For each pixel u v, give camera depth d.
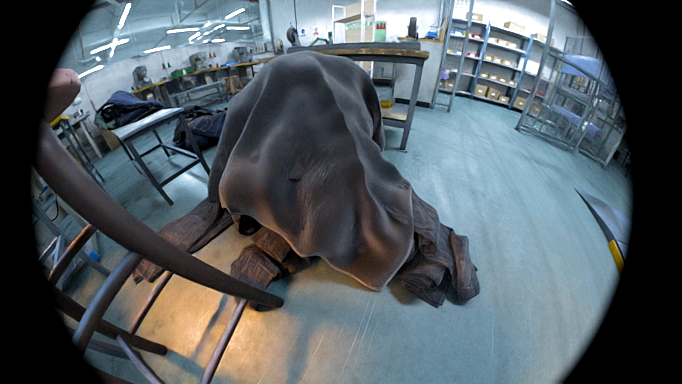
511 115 2.364
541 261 0.431
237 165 0.433
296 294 0.457
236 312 0.280
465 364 0.271
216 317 0.389
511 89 2.815
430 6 2.617
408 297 0.434
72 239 0.495
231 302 0.428
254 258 0.489
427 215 0.453
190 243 0.565
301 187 0.449
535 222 0.577
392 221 0.439
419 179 0.865
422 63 0.753
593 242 0.395
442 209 0.692
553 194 0.712
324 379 0.290
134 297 0.380
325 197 0.425
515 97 2.612
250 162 0.448
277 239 0.511
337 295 0.453
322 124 0.468
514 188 0.778
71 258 0.108
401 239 0.394
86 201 0.080
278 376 0.292
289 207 0.439
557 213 0.594
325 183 0.428
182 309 0.390
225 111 1.285
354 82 0.672
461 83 3.375
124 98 0.667
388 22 3.242
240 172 0.418
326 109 0.470
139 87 2.028
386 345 0.344
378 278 0.428
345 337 0.366
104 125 1.500
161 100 2.635
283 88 0.492
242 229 0.630
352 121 0.556
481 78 3.066
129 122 0.705
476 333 0.324
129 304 0.356
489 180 0.843
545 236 0.509
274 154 0.433
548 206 0.642
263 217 0.441
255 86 0.534
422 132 1.394
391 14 3.089
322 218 0.398
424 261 0.425
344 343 0.355
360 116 0.610
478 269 0.468
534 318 0.296
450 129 1.482
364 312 0.413
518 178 0.852
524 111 1.485
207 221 0.651
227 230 0.639
